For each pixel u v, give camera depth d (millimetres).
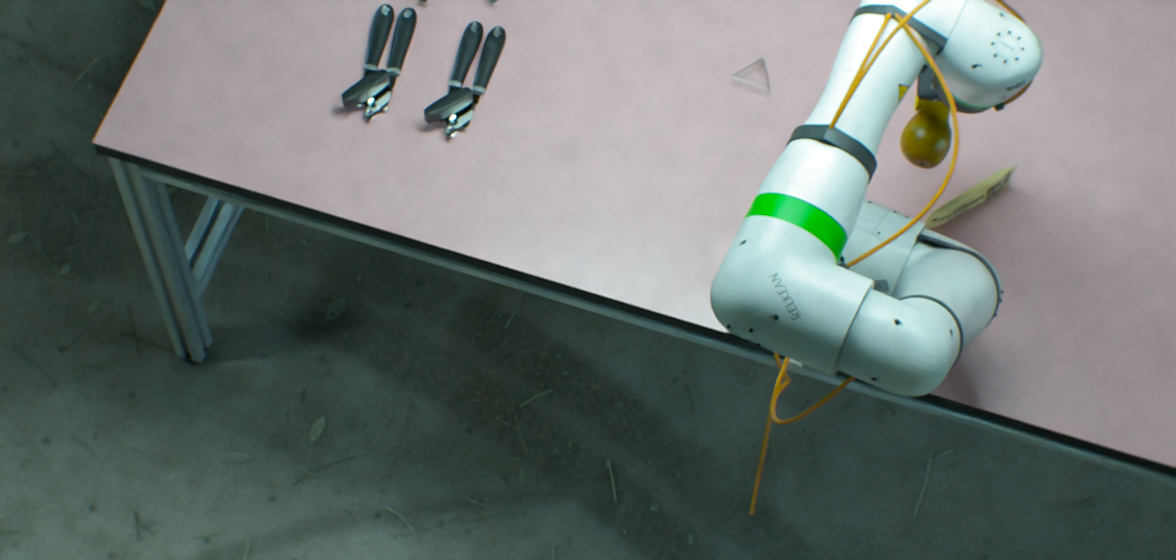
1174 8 3471
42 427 3941
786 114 3374
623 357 4013
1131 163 3336
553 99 3384
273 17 3454
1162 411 3140
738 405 3968
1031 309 3217
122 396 3970
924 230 3012
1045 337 3195
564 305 4063
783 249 2626
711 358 4013
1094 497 3888
